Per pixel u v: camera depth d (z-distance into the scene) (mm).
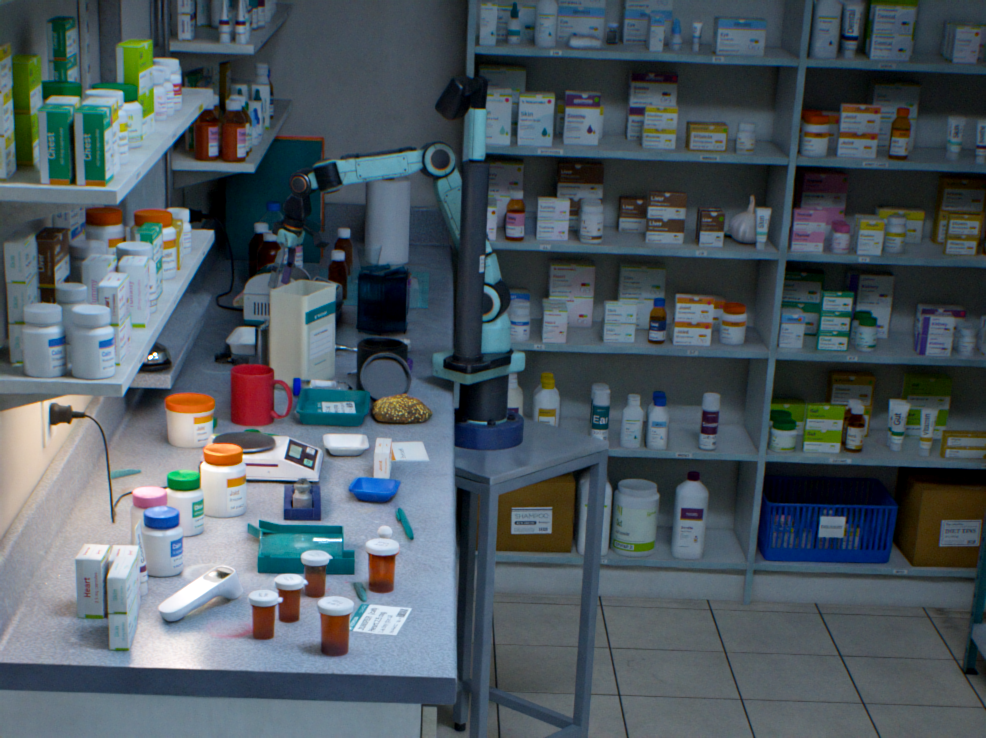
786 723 4626
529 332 5099
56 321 2429
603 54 4788
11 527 2725
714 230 5004
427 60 5088
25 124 2467
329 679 2547
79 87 2633
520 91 5022
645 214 5144
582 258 5272
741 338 5135
